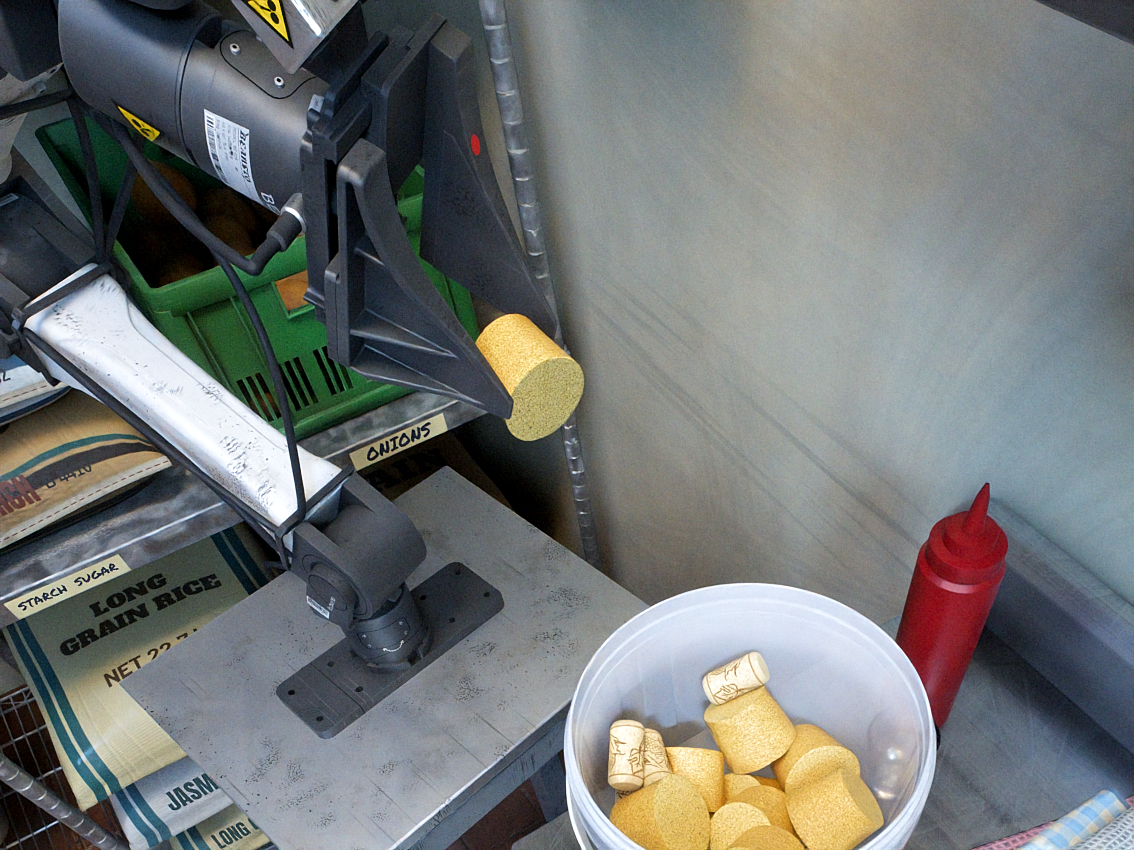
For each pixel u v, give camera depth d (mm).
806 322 736
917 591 539
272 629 741
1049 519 629
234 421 567
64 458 921
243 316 912
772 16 597
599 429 1222
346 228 342
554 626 735
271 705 702
